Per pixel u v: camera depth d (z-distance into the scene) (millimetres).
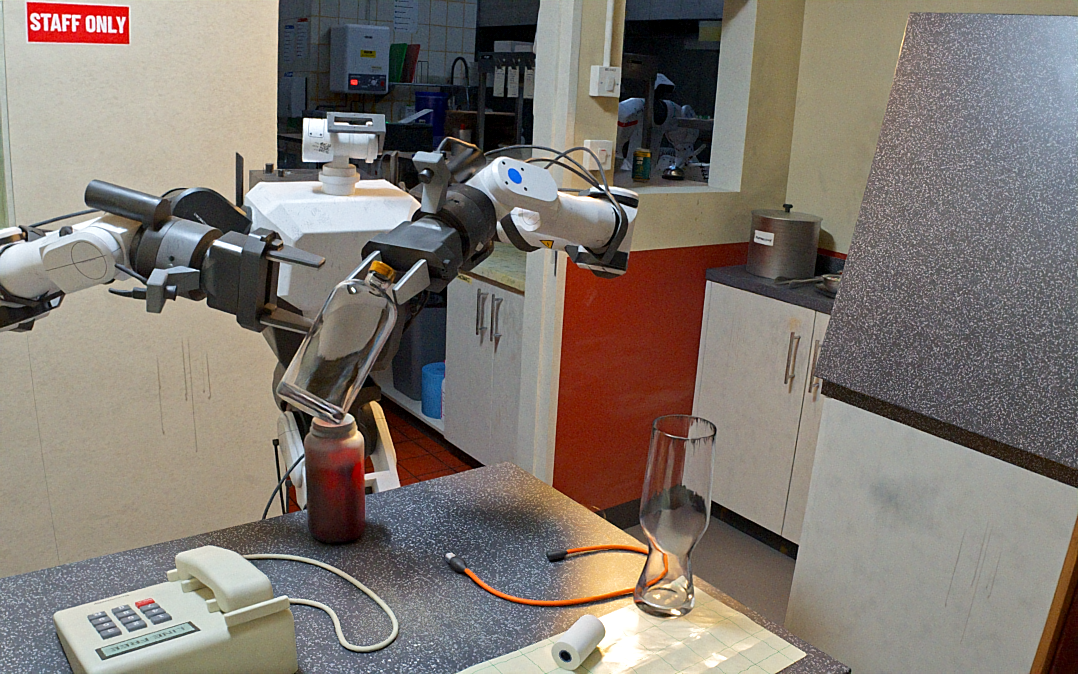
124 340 1710
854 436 1751
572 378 2661
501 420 3071
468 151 1143
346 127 1253
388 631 877
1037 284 1434
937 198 1599
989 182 1520
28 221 1517
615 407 2810
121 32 1554
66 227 930
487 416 3142
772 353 2730
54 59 1478
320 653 831
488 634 885
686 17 5075
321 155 1268
